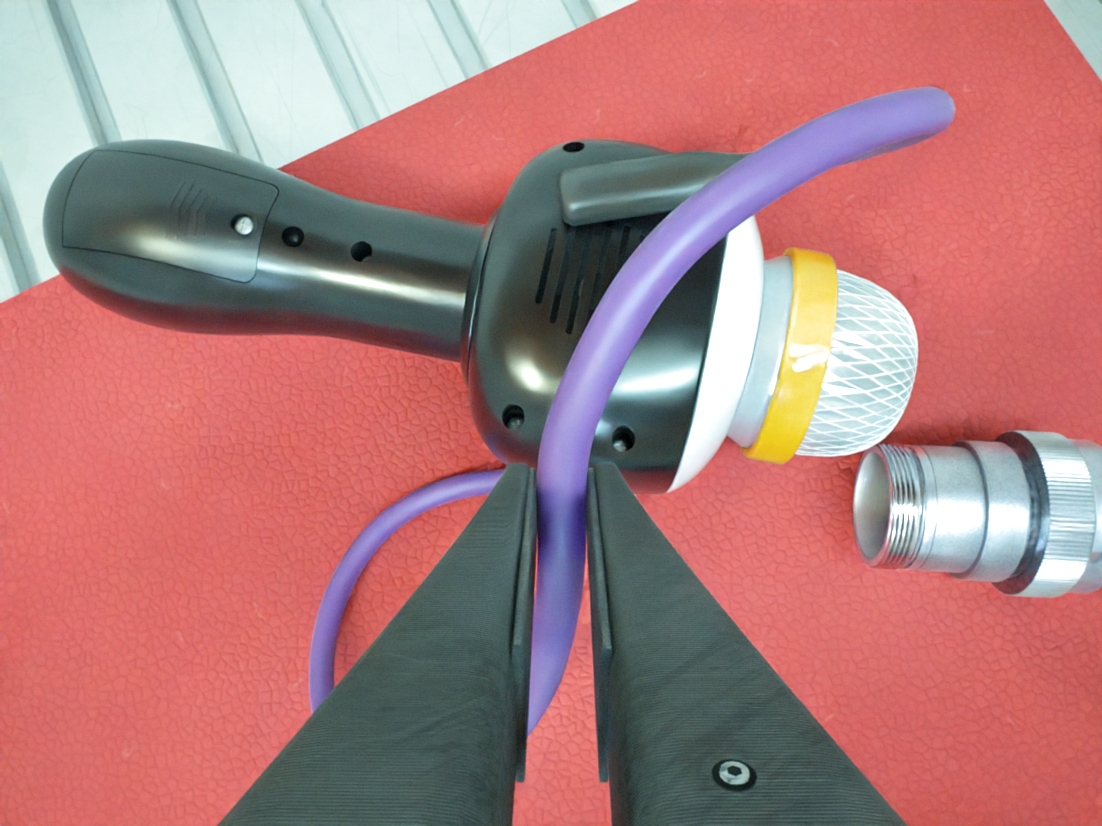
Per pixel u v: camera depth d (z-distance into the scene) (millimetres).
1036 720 259
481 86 307
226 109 327
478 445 281
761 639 266
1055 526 224
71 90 318
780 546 272
